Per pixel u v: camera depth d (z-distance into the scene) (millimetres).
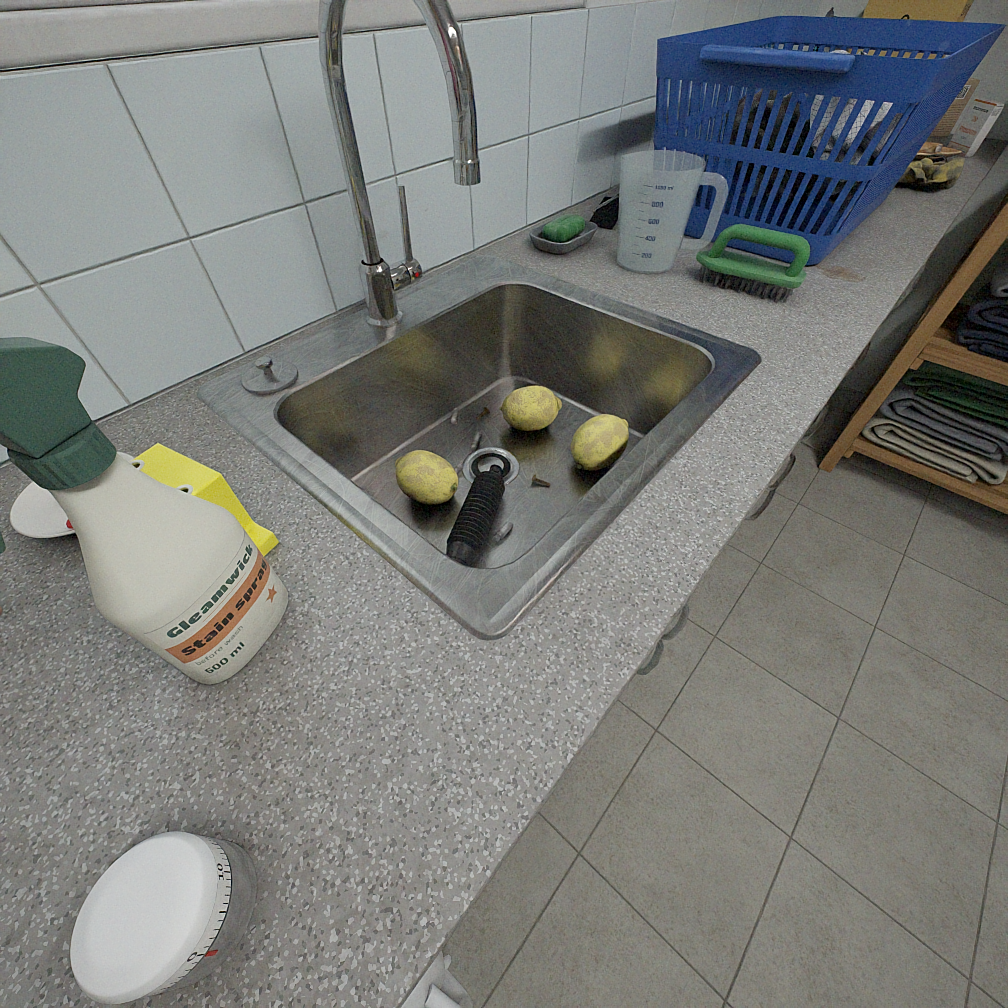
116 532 245
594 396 793
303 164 570
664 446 498
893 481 1696
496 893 963
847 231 819
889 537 1534
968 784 1077
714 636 1322
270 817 290
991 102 1120
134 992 202
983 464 1450
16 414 193
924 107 655
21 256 433
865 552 1497
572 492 690
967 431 1451
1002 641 1299
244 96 496
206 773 306
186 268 534
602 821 1041
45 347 197
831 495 1656
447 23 367
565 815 1049
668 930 923
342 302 703
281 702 335
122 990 201
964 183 1056
